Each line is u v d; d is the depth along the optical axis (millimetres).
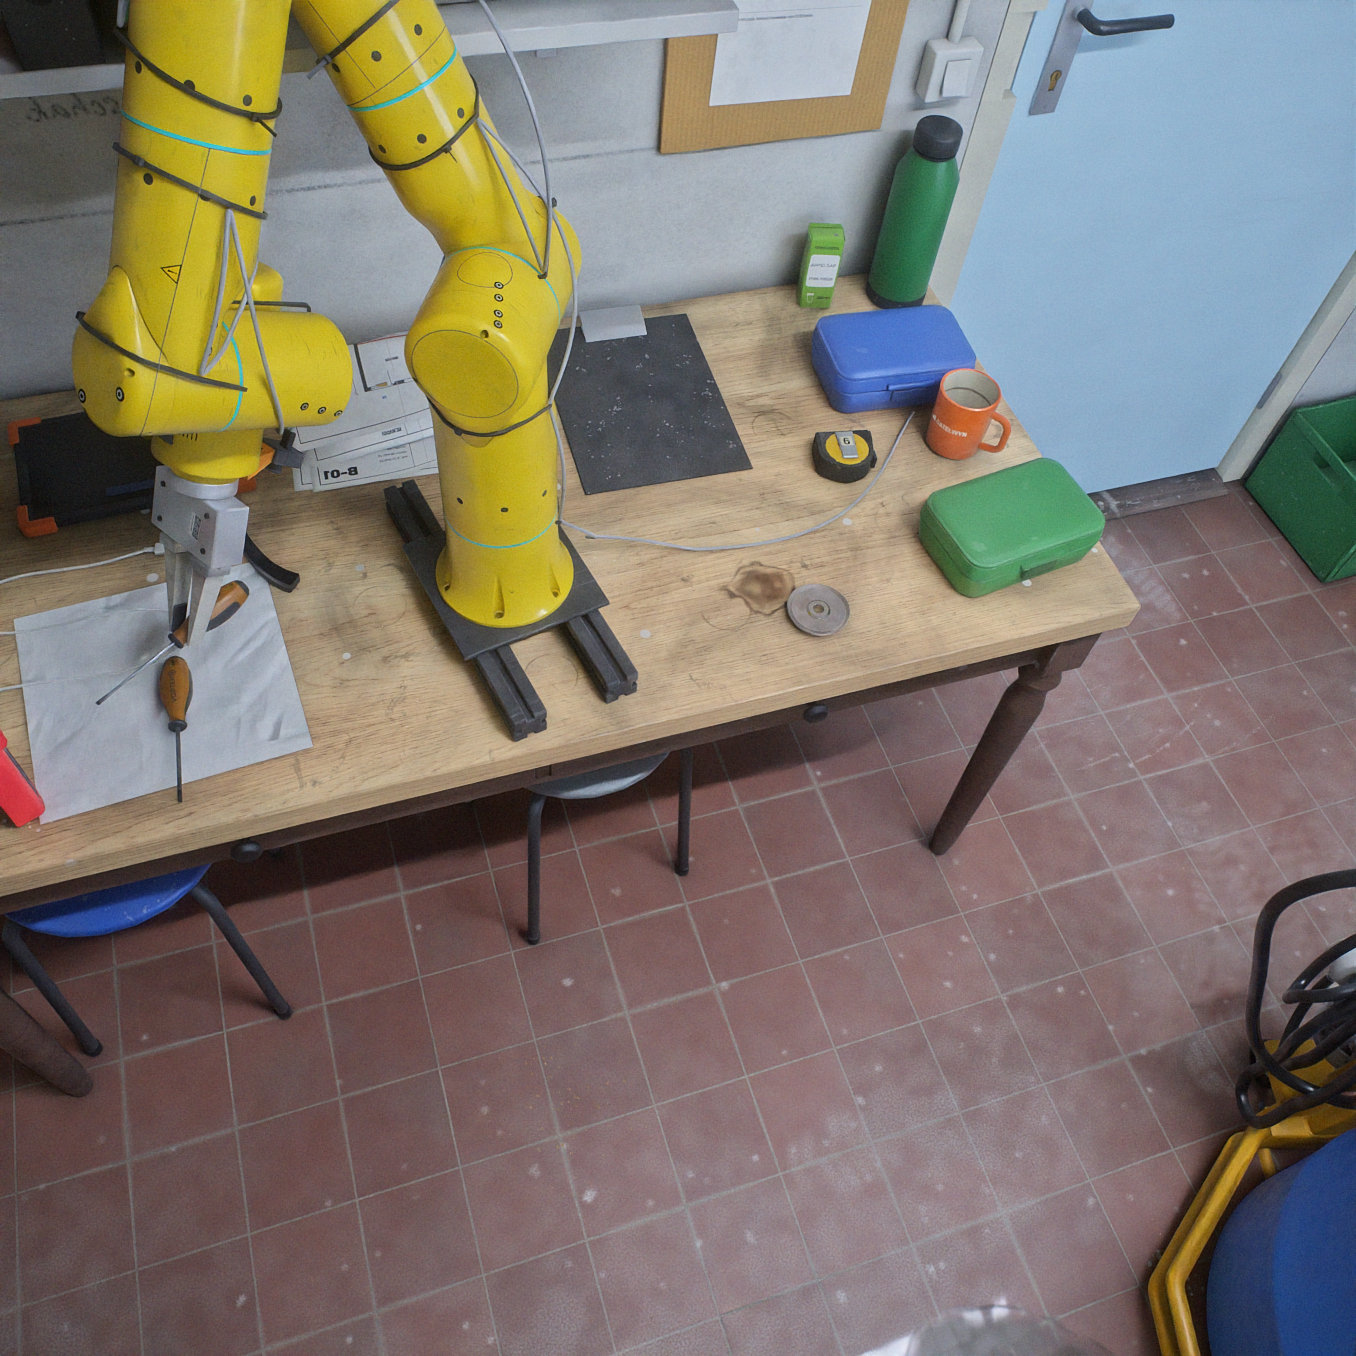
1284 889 1287
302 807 1265
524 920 2011
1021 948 2056
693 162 1609
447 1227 1737
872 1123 1870
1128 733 2328
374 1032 1886
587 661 1377
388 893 2019
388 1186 1762
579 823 2122
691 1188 1794
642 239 1685
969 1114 1890
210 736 1299
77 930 1483
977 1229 1794
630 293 1756
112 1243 1691
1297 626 2518
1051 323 2145
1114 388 2362
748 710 1404
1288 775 2303
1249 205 2059
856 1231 1779
